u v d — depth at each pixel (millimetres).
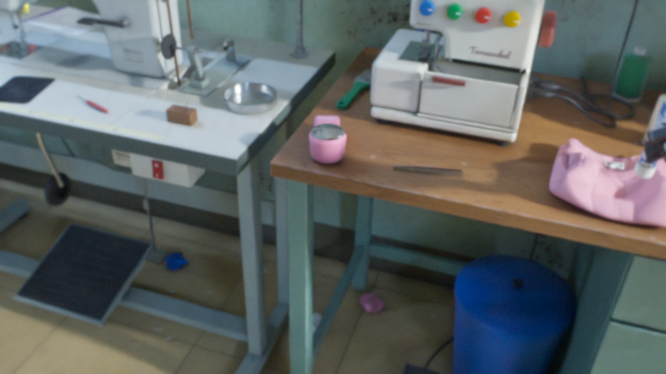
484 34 1129
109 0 1322
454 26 1139
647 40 1412
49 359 1694
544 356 1473
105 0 1326
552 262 1800
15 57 1478
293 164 1117
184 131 1205
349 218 1956
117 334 1775
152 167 1216
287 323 1829
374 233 1955
